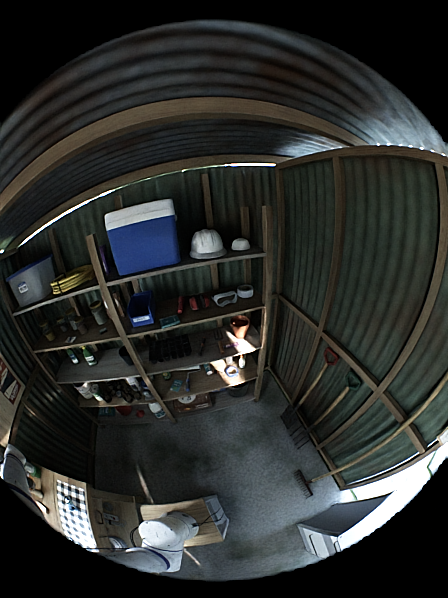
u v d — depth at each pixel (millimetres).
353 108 171
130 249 797
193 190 1049
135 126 278
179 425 1525
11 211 340
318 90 156
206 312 1096
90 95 104
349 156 470
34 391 737
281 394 1739
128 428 1445
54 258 943
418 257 336
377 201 470
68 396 1059
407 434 260
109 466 980
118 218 708
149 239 802
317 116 320
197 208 1122
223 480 975
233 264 1384
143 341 1362
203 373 1553
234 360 1661
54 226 842
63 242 920
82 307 1196
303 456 1044
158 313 1137
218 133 581
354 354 805
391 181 339
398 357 483
